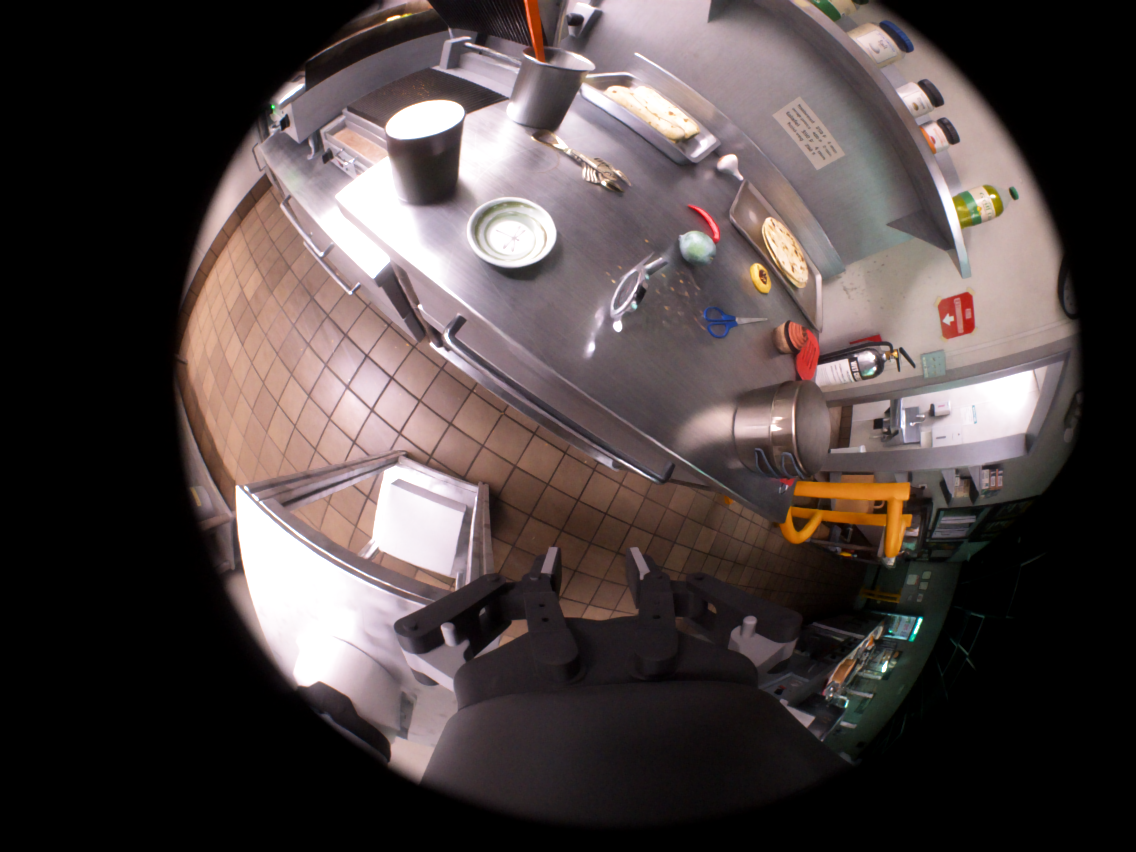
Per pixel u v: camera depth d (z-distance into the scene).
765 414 0.330
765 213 0.595
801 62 0.234
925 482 1.199
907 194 0.346
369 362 0.777
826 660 0.838
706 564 1.413
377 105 0.194
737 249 0.472
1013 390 0.729
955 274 0.379
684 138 0.463
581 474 1.156
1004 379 0.873
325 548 0.135
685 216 0.411
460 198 0.233
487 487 0.880
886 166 0.333
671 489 1.371
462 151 0.235
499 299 0.246
